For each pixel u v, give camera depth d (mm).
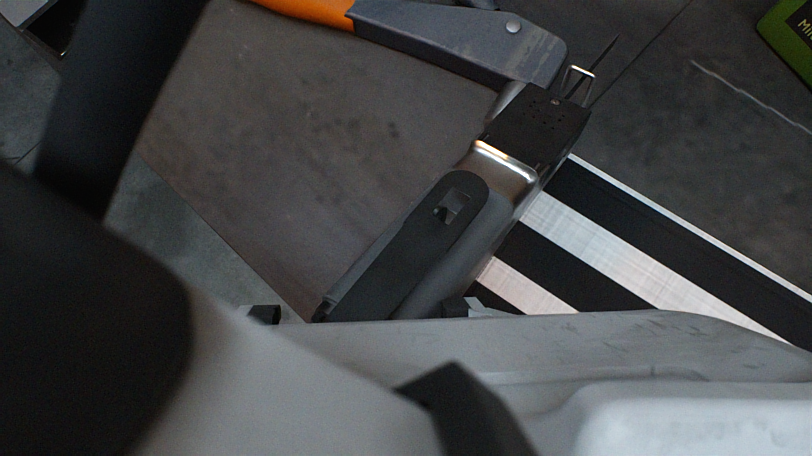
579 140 309
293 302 298
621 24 324
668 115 308
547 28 327
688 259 284
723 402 69
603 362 104
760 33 313
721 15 321
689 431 66
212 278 1213
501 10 332
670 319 128
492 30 304
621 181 301
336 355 109
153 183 1278
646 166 302
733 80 311
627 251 287
